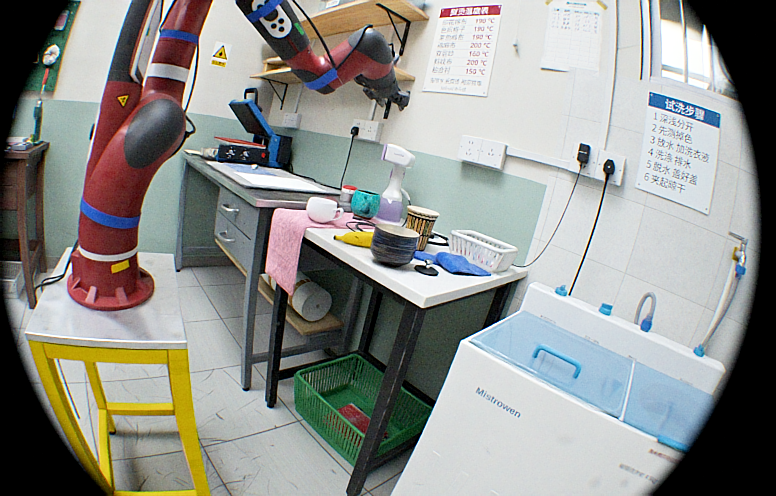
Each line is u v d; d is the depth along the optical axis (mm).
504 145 1038
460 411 634
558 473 458
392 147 1188
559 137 931
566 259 918
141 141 446
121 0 1223
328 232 907
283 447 983
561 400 486
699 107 580
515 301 1034
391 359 714
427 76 1292
